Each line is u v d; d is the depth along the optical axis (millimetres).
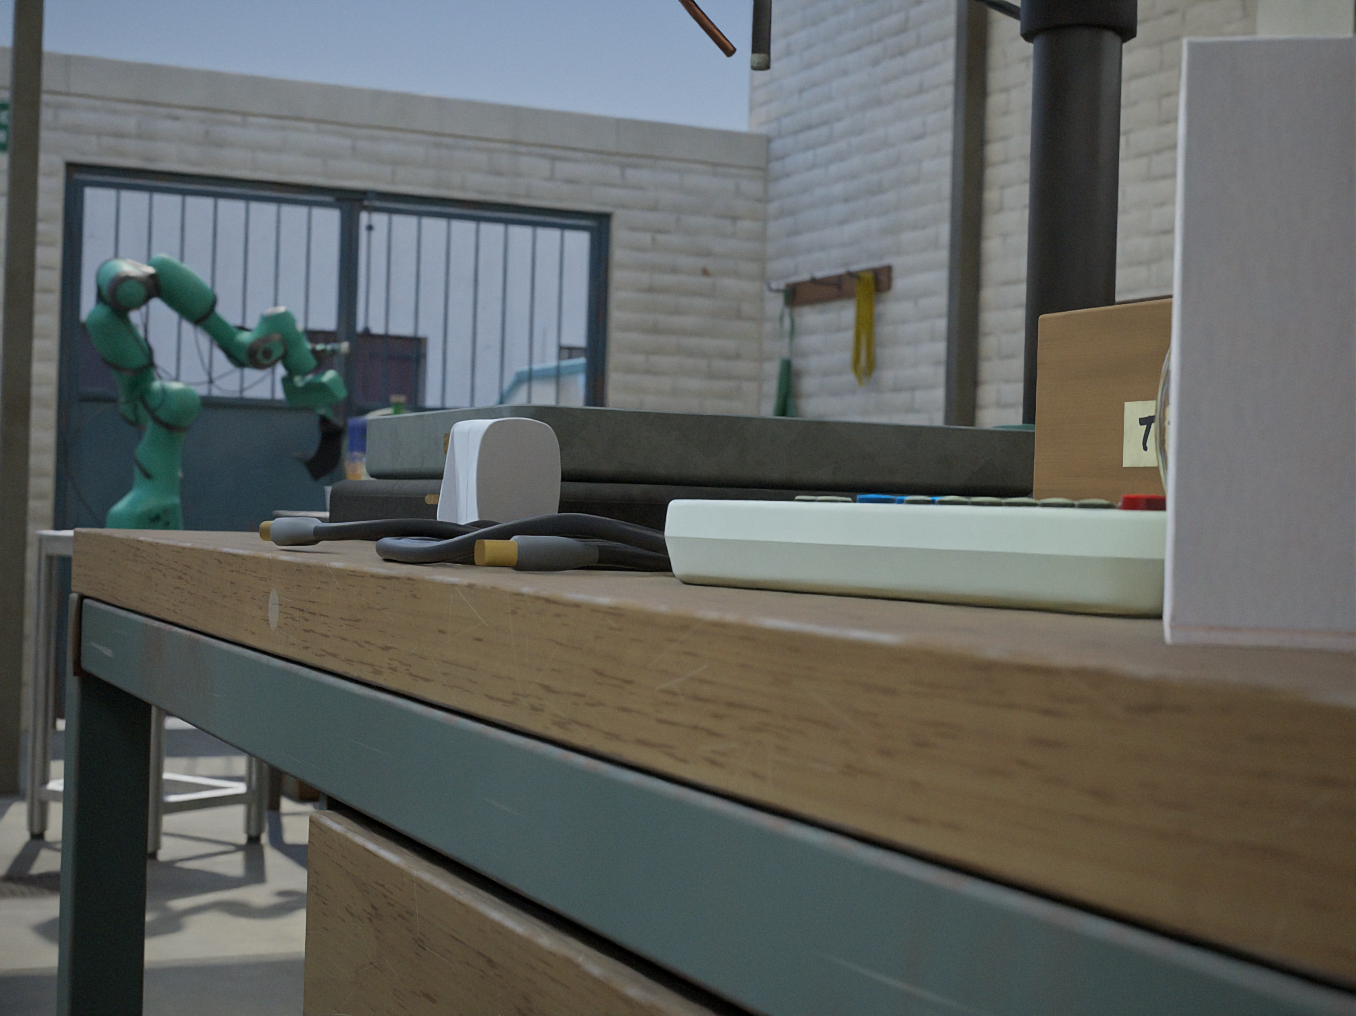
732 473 904
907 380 7787
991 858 315
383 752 598
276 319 5345
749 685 390
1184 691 275
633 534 600
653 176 8660
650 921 427
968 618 408
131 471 7822
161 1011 3546
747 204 8843
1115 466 715
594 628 459
